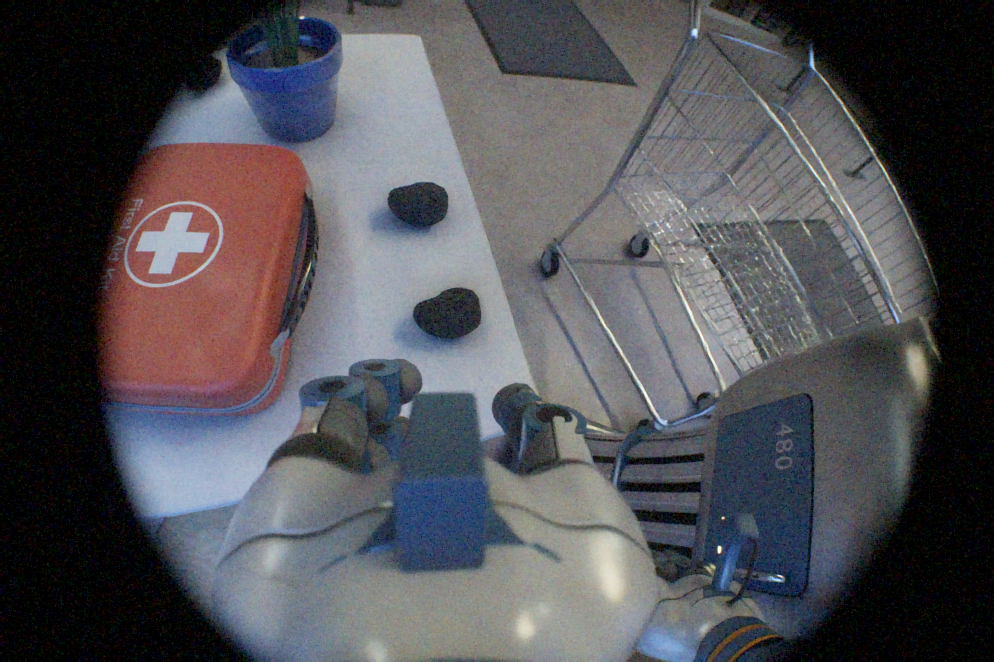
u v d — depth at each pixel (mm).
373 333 358
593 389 1229
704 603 220
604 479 100
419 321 349
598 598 70
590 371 1253
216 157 296
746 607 217
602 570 75
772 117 535
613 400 1233
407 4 1888
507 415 166
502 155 1550
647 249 1442
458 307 347
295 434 103
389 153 451
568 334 1287
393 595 56
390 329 364
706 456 437
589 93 1930
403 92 503
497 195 1452
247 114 421
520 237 1400
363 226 401
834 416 286
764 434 352
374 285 377
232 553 69
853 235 496
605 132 1814
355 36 533
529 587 61
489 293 409
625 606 72
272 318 272
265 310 264
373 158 441
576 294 1364
